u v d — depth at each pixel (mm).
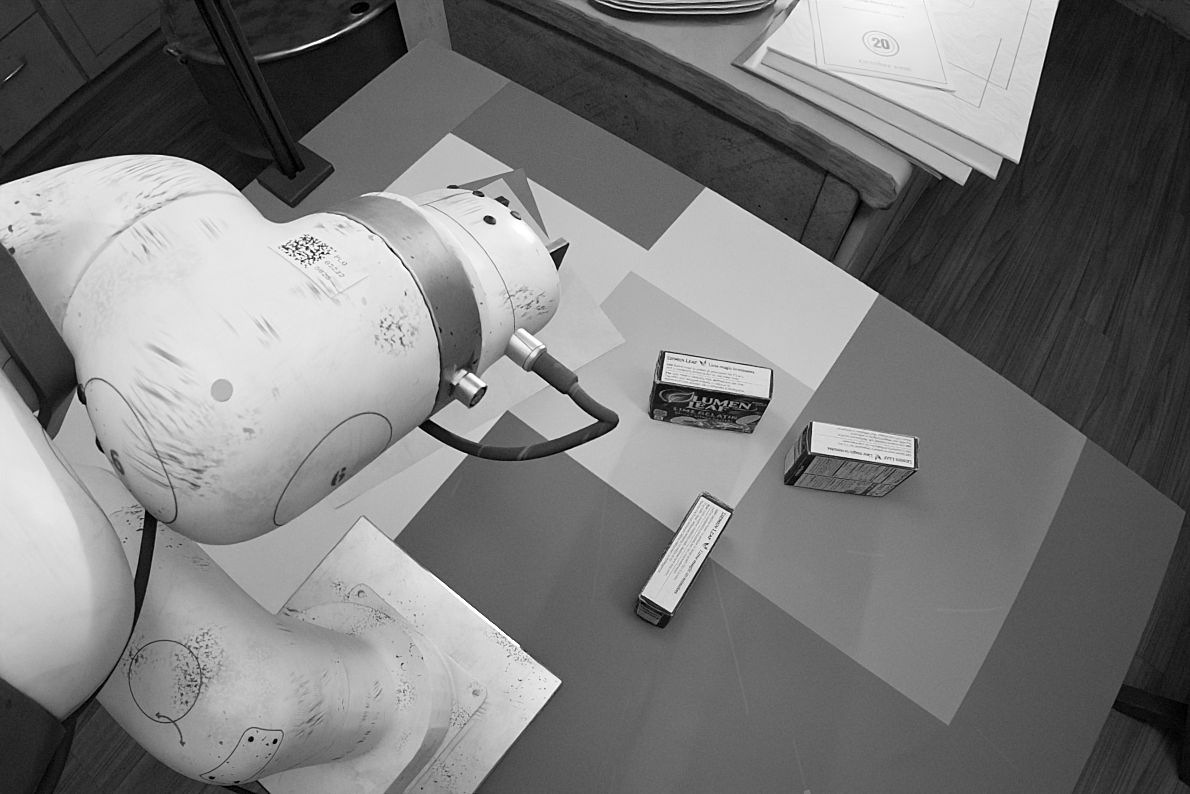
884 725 501
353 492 574
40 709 119
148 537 235
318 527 564
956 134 661
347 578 535
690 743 499
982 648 521
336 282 188
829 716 505
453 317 217
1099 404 1551
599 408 247
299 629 319
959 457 586
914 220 1758
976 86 687
